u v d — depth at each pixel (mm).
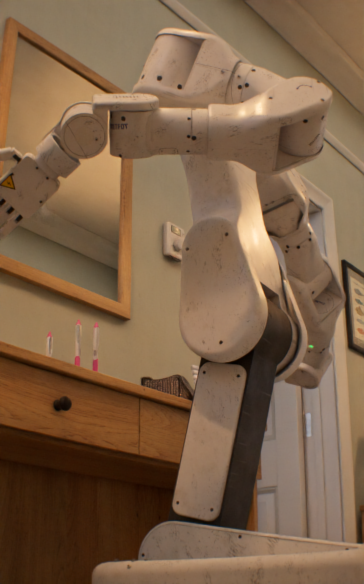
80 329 1934
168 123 1296
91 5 2675
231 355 1370
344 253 3847
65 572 1963
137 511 2228
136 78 2788
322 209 3742
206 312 1408
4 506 1865
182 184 2863
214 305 1404
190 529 1310
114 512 2155
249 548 1245
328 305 1951
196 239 1467
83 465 1963
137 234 2590
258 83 1365
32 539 1907
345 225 3936
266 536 1237
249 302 1369
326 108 1303
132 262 2537
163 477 2144
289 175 1770
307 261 1867
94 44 2638
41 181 1334
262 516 3433
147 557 1335
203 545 1289
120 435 1849
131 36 2825
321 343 1998
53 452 1800
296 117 1278
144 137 1304
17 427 1611
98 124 1285
